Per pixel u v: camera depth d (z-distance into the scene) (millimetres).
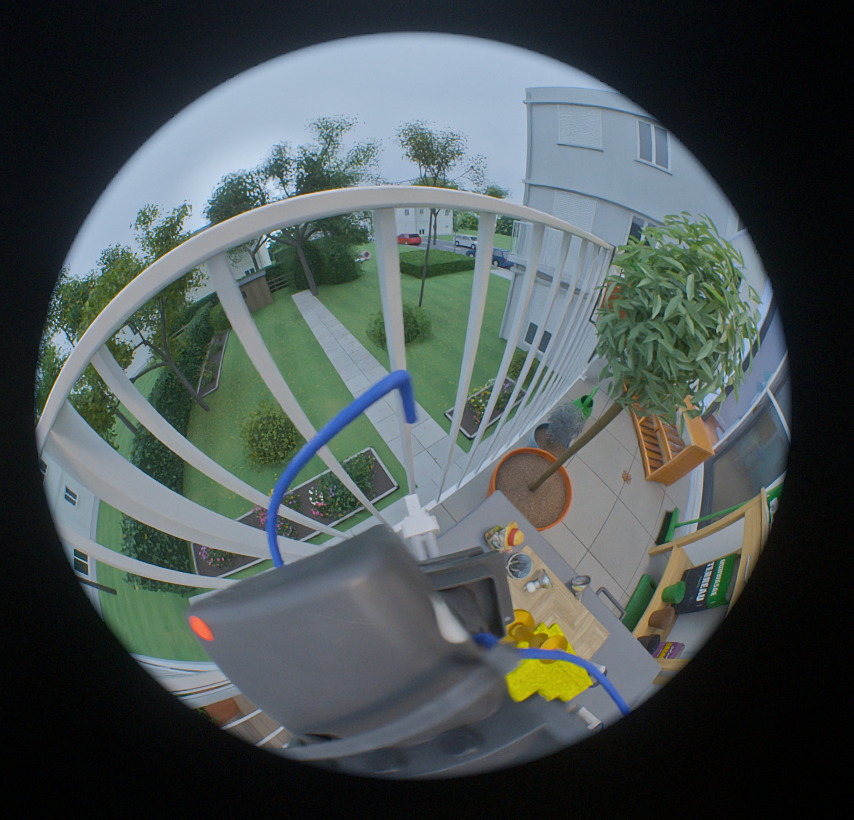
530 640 167
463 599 92
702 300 79
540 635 167
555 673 134
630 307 173
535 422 1086
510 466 758
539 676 141
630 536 660
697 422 562
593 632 183
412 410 86
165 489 126
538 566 326
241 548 221
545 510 632
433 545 176
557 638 136
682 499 657
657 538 566
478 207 118
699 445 472
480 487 975
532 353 414
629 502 786
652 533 617
